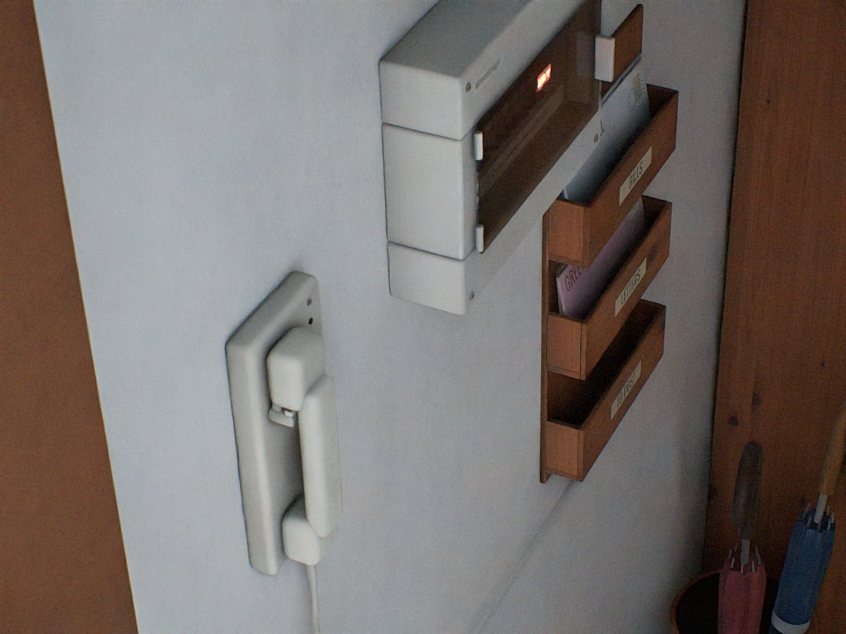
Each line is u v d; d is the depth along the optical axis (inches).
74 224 47.10
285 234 57.45
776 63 95.92
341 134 59.16
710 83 94.77
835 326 103.22
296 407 56.18
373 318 64.89
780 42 95.16
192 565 57.42
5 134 39.12
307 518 59.13
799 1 93.44
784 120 97.54
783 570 104.73
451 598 79.29
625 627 106.94
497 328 76.11
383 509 70.05
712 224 101.93
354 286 62.85
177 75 49.66
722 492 113.58
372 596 71.24
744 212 101.78
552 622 93.60
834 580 113.46
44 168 40.66
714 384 111.43
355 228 61.80
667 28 86.23
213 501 57.61
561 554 92.06
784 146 98.40
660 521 108.05
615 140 80.37
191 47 49.94
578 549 94.49
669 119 82.73
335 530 60.52
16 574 43.69
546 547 89.56
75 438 44.51
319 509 58.62
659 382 100.31
